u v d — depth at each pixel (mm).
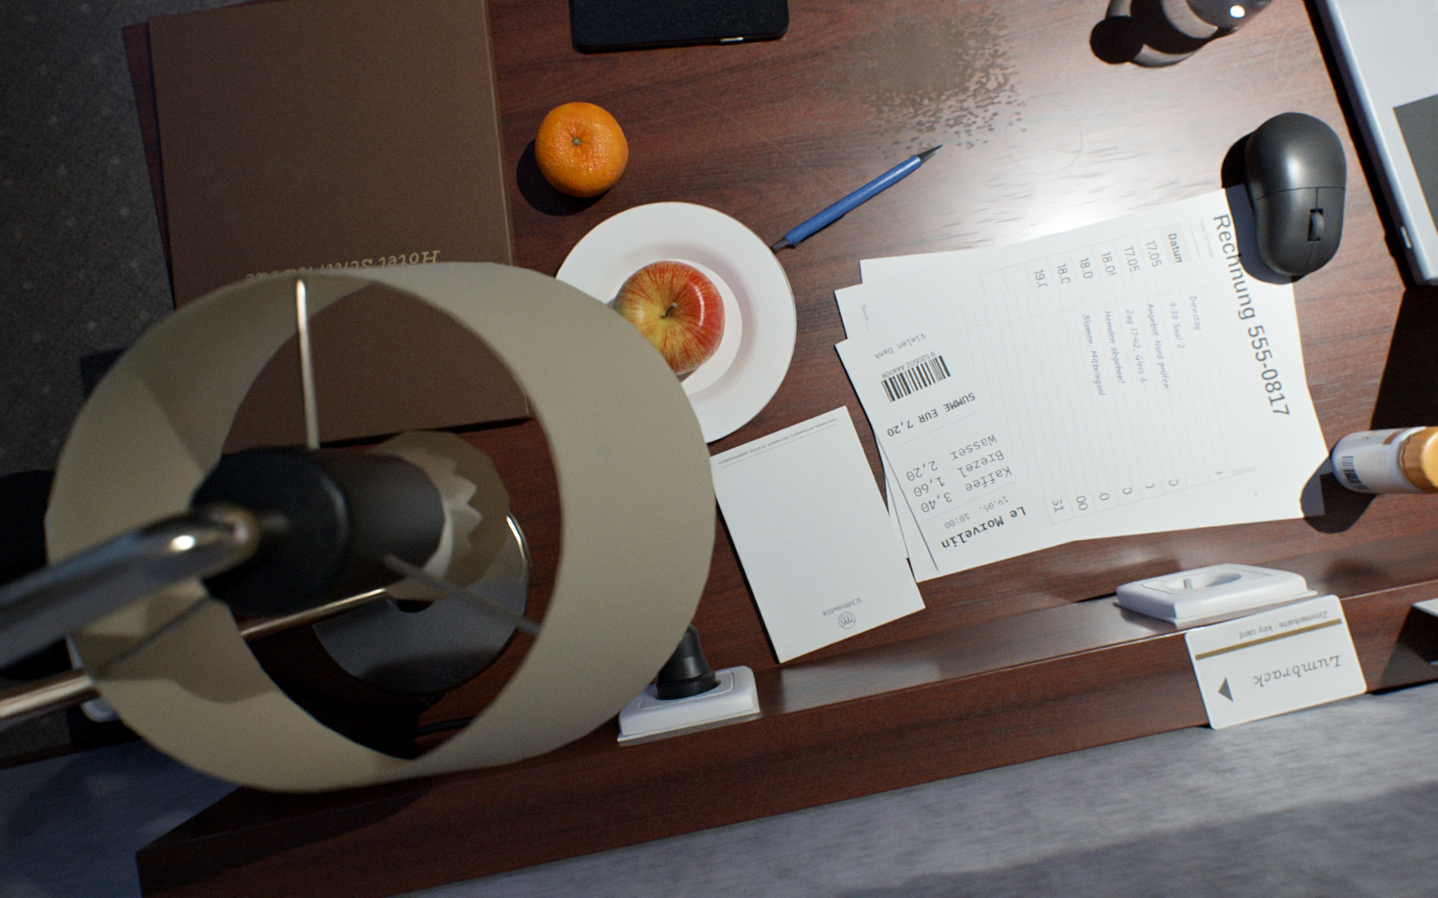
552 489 617
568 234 627
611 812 483
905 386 615
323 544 169
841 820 464
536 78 633
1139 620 524
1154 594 530
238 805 537
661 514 244
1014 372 615
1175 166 625
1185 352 614
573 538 190
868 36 631
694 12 625
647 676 285
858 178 627
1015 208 624
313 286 245
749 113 630
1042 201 624
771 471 610
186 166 616
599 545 203
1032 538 610
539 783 484
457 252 611
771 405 619
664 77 632
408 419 605
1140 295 617
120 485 221
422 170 614
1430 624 483
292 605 169
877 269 622
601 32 625
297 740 254
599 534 203
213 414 277
